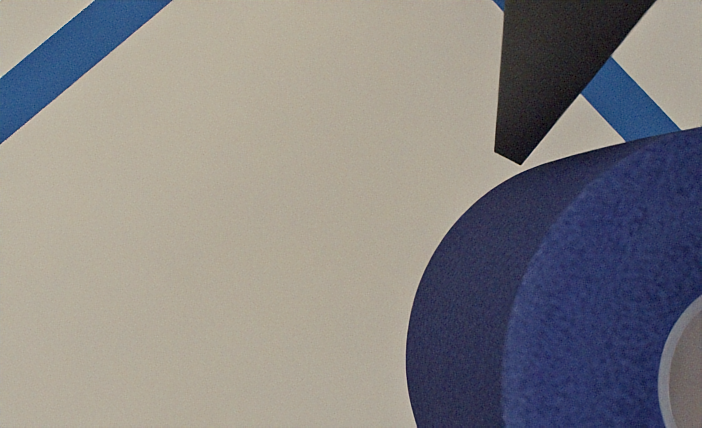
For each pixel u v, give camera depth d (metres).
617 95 0.622
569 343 0.210
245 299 0.593
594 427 0.210
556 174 0.240
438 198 0.608
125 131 0.604
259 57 0.615
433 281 0.266
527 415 0.210
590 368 0.210
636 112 0.621
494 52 0.623
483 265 0.236
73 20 0.612
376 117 0.613
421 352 0.262
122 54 0.611
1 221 0.592
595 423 0.210
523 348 0.210
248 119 0.609
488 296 0.225
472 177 0.611
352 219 0.603
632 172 0.213
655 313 0.212
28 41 0.609
